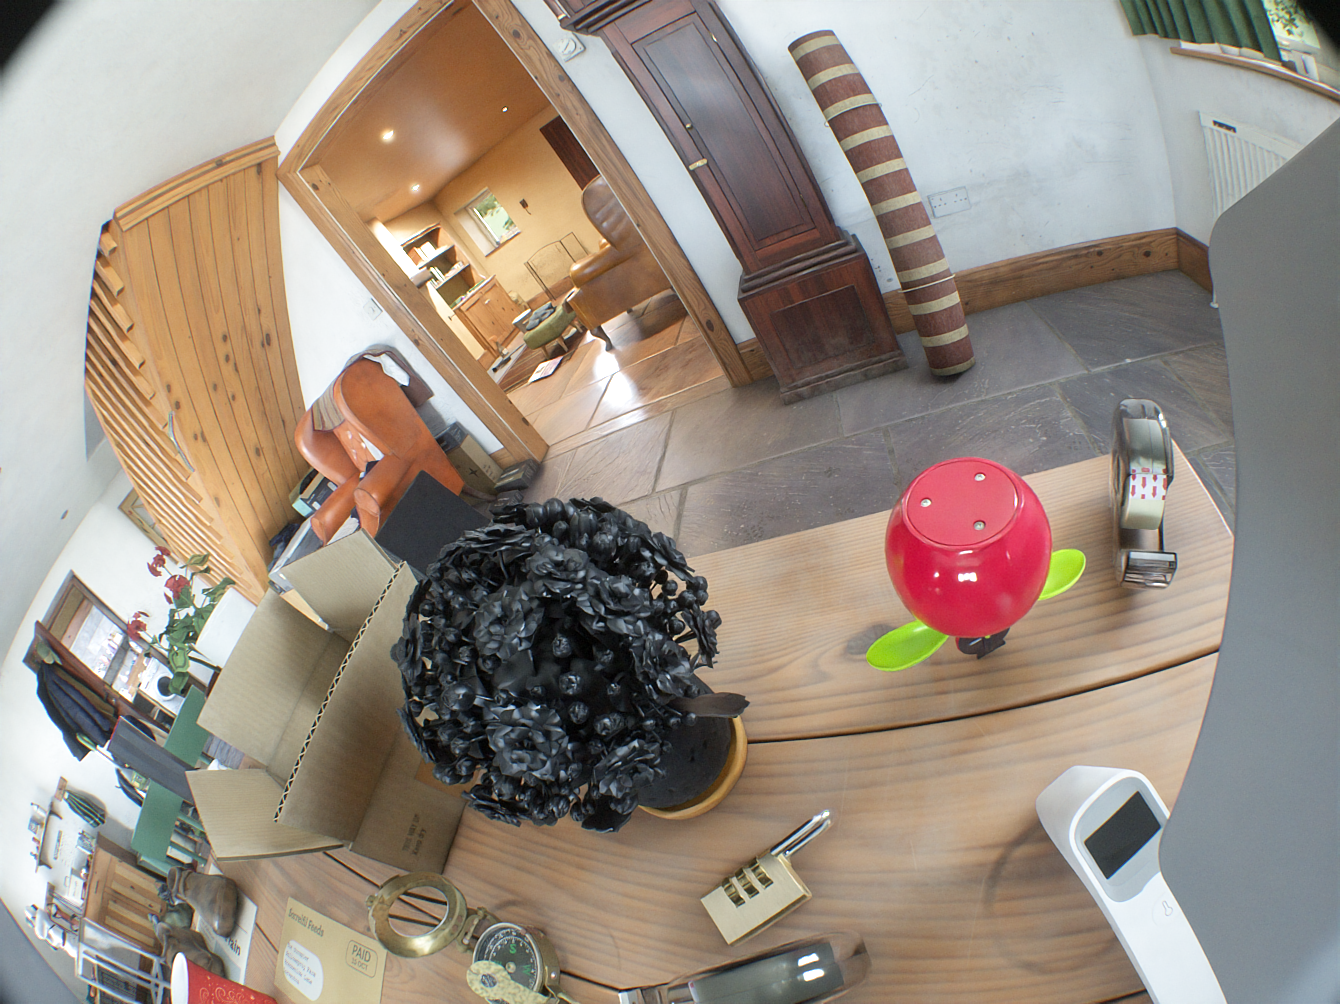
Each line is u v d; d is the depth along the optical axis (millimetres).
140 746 330
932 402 1421
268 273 1678
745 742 250
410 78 1678
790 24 967
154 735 2127
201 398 1557
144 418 1399
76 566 2085
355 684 234
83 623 3952
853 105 1006
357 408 1913
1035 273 1400
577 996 190
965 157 1181
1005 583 140
